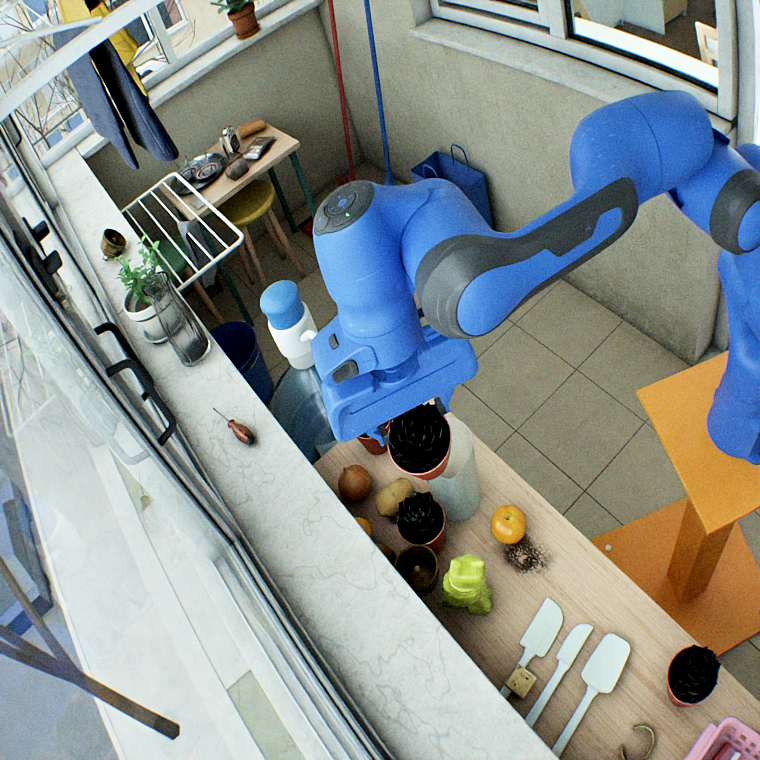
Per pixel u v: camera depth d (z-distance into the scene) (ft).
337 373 2.300
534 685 3.167
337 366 2.283
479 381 7.846
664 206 6.037
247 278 10.391
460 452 4.173
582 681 3.100
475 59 7.192
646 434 6.754
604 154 2.003
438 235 1.942
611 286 7.605
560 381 7.508
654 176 2.076
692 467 3.795
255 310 9.840
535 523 3.729
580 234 1.943
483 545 3.743
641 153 2.021
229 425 4.112
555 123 6.732
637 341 7.521
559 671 3.145
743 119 4.952
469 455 4.141
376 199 1.981
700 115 2.056
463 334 1.960
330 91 10.394
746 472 3.643
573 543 3.583
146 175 9.111
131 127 3.120
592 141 2.048
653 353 7.349
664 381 4.231
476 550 3.736
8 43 1.720
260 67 9.397
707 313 6.587
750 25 4.180
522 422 7.326
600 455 6.780
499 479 3.975
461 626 3.484
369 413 2.544
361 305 2.126
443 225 1.957
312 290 9.737
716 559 5.004
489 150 8.124
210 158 8.953
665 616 3.157
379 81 8.636
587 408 7.179
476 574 3.165
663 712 2.852
